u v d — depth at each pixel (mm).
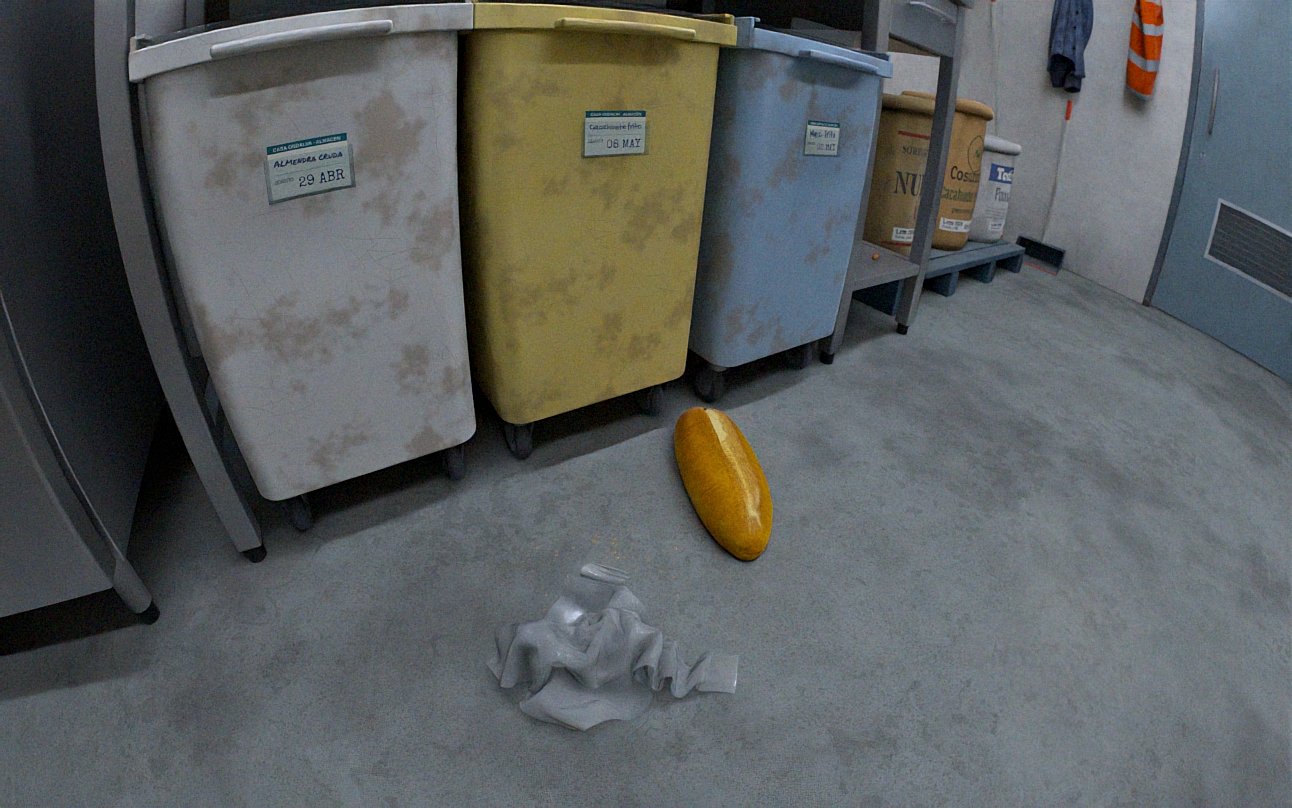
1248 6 957
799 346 1131
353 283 543
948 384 1146
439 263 595
